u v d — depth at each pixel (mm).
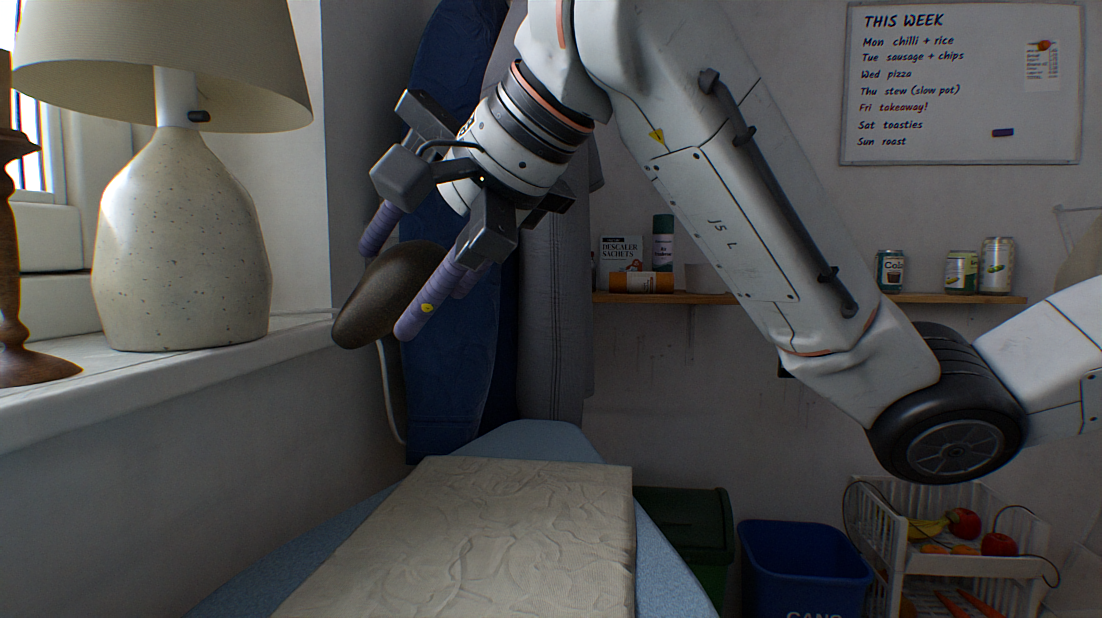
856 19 1297
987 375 371
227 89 480
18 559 257
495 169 306
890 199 1343
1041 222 1302
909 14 1280
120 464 318
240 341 397
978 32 1264
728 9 1342
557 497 465
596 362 1492
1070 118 1258
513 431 645
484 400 674
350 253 595
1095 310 351
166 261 355
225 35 337
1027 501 1382
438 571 355
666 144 299
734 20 1343
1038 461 1367
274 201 552
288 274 560
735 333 1433
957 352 388
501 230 287
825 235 322
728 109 267
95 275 358
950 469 387
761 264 328
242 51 346
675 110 273
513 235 292
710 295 1239
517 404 751
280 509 474
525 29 289
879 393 376
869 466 1427
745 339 1431
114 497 314
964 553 1186
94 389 278
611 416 1504
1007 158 1289
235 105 485
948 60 1281
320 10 524
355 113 598
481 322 656
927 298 1257
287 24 396
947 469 388
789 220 298
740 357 1439
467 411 642
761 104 288
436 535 401
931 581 1415
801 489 1458
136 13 307
